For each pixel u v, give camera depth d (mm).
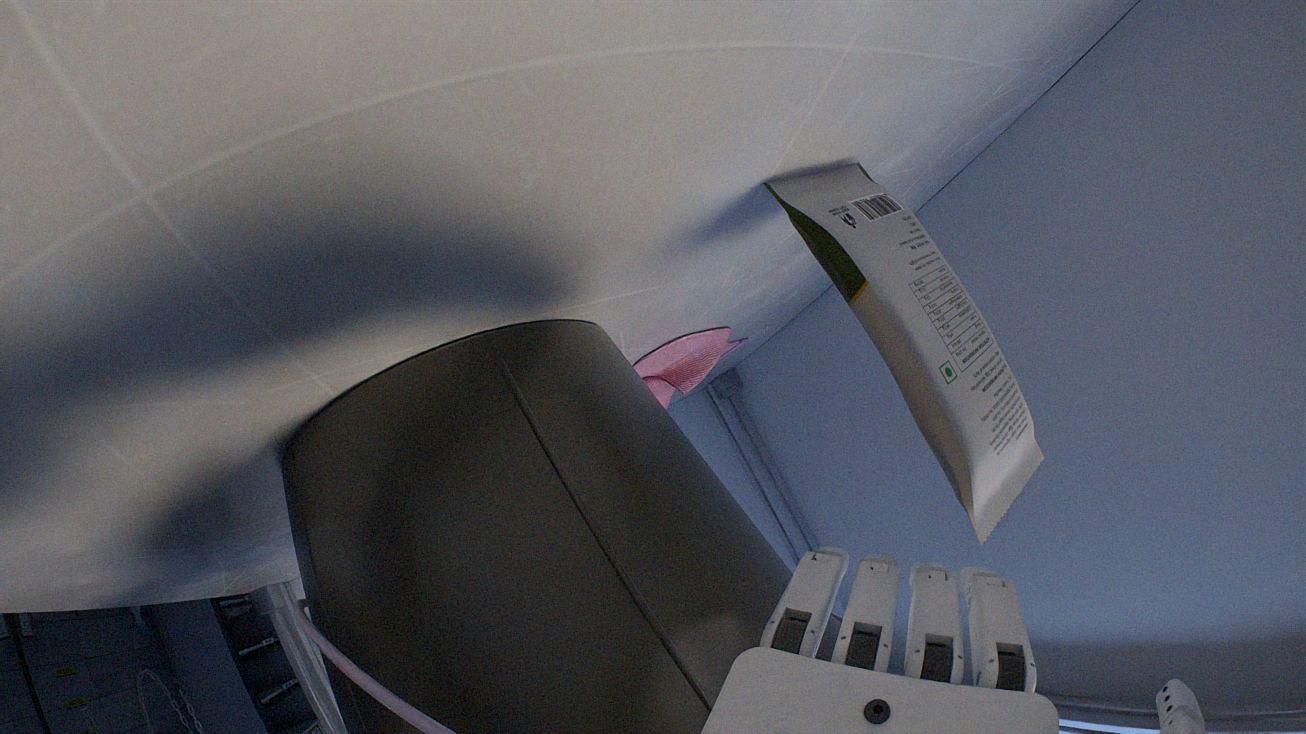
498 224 145
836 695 87
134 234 66
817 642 113
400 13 67
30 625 841
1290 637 133
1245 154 143
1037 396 371
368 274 131
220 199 76
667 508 199
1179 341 232
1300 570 135
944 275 200
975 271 392
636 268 233
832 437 674
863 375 578
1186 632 241
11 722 496
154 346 94
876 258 192
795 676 94
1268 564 166
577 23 90
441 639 148
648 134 140
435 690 142
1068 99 251
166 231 72
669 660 157
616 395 229
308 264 111
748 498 842
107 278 68
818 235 200
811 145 197
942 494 518
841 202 207
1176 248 216
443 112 95
